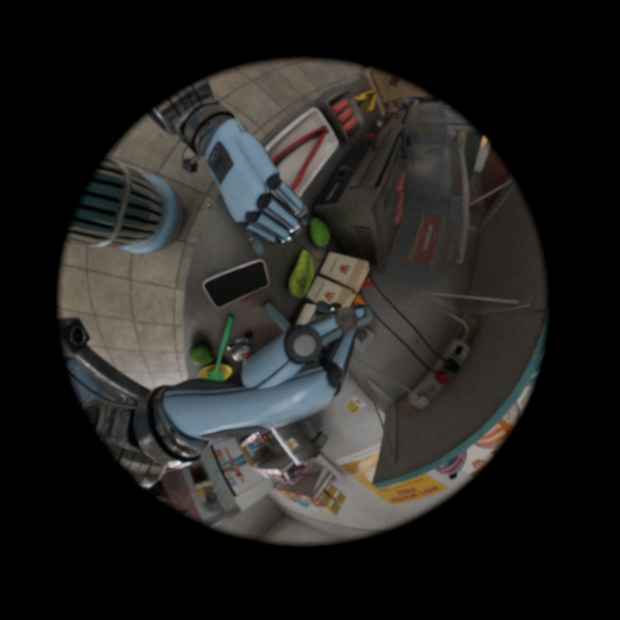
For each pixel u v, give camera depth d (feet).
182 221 1.459
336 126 0.374
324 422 1.596
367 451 0.922
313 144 0.478
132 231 0.440
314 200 0.828
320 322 0.244
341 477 0.813
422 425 0.380
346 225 0.839
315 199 0.827
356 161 0.565
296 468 1.101
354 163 0.577
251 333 1.077
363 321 0.254
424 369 0.917
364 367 1.465
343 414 1.439
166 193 0.748
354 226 0.790
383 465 0.304
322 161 0.570
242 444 1.822
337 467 1.039
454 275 0.804
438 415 0.324
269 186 0.251
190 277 0.545
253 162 0.193
